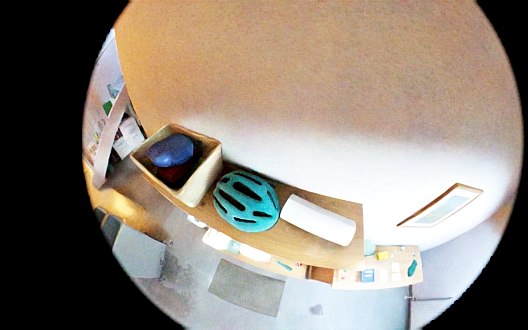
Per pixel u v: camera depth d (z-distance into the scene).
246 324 0.566
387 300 0.837
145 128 0.645
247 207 0.317
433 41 0.160
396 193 0.440
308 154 0.409
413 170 0.358
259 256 0.749
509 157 0.188
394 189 0.428
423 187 0.394
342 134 0.343
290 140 0.392
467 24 0.102
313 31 0.217
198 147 0.497
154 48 0.271
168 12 0.194
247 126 0.396
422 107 0.246
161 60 0.300
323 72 0.263
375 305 0.810
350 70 0.248
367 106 0.284
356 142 0.347
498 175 0.250
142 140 1.860
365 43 0.209
